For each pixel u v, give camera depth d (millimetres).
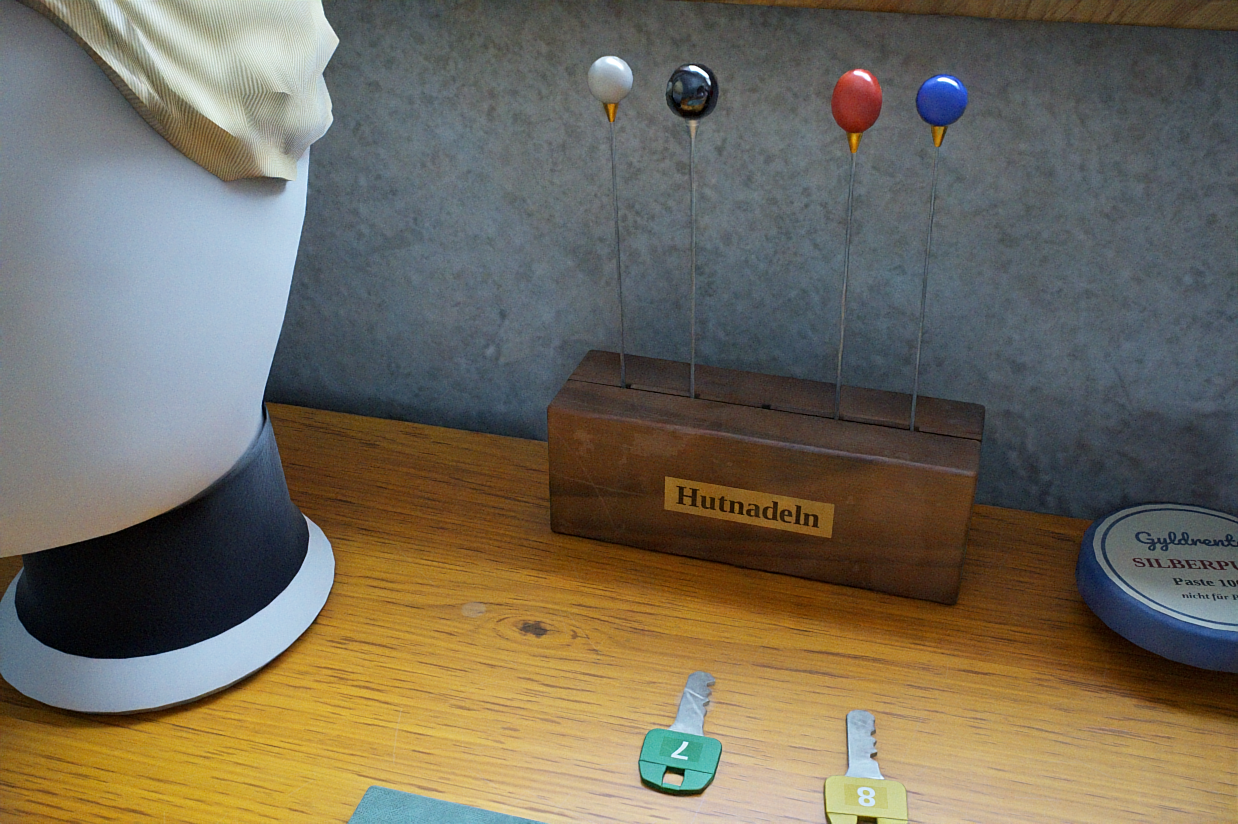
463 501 483
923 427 425
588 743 370
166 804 349
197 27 280
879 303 478
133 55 266
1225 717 379
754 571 444
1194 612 384
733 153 466
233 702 385
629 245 495
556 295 515
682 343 510
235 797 351
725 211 477
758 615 422
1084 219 442
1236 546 414
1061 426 482
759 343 501
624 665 400
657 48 454
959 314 472
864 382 496
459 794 352
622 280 504
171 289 300
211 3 282
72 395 292
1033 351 471
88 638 382
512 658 403
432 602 428
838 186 461
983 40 423
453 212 510
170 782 356
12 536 307
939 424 426
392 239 524
